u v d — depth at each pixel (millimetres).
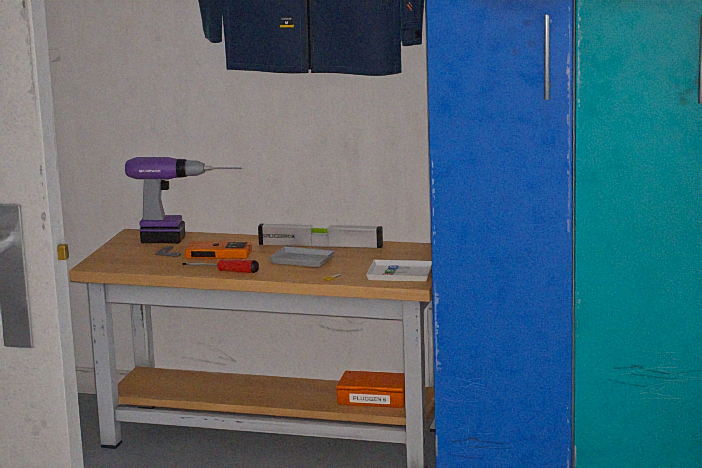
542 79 3508
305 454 4176
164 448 4238
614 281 3591
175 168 4224
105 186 4416
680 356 3600
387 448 4193
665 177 3500
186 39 4244
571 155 3538
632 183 3521
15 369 2373
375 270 4013
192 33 4235
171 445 4254
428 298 3883
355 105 4179
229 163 4309
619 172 3522
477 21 3509
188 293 4079
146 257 4176
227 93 4257
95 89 4346
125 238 4329
